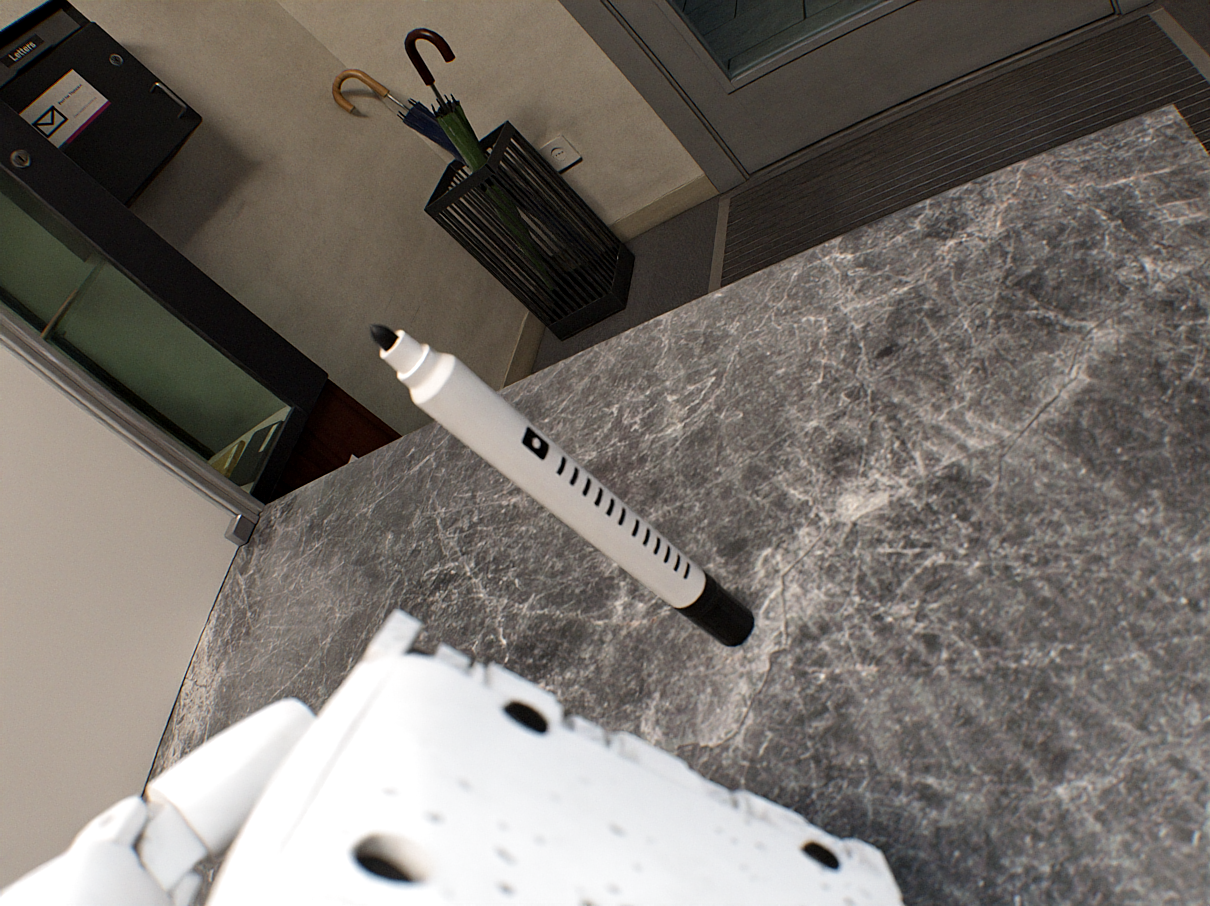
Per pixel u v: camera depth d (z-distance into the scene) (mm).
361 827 54
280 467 1001
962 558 233
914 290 312
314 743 68
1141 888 145
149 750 542
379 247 1827
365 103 1909
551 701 98
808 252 373
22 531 509
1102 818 161
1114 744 170
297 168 1686
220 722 498
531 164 1862
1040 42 1501
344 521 539
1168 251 235
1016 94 1466
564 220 2054
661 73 1777
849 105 1761
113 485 582
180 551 616
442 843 55
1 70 1030
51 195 811
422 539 454
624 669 298
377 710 73
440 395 194
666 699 277
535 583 363
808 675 246
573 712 302
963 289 294
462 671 101
